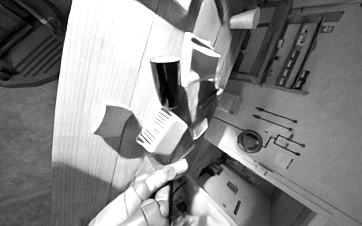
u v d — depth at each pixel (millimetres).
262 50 1385
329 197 1147
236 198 3771
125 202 92
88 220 338
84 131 243
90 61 207
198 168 3765
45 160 814
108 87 246
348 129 1114
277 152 1556
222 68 590
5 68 419
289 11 1295
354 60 1116
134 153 375
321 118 1280
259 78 1403
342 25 1192
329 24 1275
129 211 89
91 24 187
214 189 3872
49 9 448
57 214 260
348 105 1130
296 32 1518
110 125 255
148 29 259
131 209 90
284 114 1548
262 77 1476
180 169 131
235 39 575
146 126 355
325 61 1291
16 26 369
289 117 1505
